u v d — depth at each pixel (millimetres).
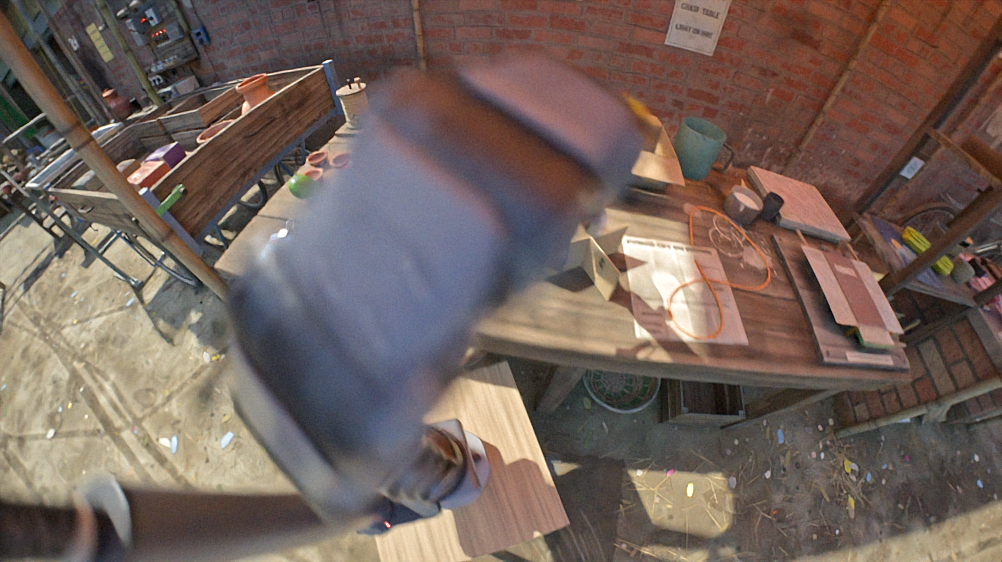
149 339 1185
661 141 828
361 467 52
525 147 61
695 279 597
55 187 679
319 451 61
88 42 1355
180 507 85
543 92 75
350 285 55
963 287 499
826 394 622
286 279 60
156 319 1272
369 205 57
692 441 1045
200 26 1438
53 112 204
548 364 1271
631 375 1228
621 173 94
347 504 75
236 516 115
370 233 56
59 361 968
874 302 497
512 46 1543
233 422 1003
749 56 1240
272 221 689
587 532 854
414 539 443
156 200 542
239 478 867
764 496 866
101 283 1399
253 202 1949
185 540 77
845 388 510
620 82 1588
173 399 1010
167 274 1490
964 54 621
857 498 770
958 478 652
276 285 59
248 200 1968
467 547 441
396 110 62
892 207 1538
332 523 206
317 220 58
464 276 54
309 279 56
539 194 57
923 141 438
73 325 1145
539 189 57
